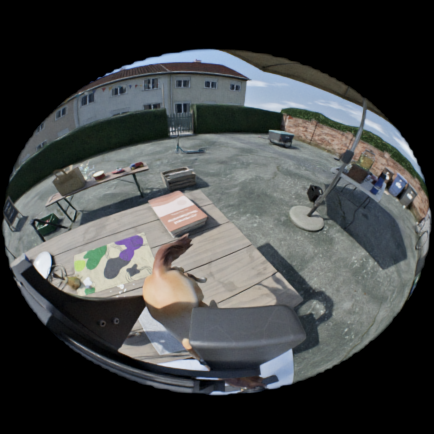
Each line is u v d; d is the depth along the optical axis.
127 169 1.539
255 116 5.256
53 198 1.130
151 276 0.115
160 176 2.261
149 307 0.095
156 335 0.278
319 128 4.586
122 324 0.073
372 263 1.139
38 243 1.116
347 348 0.426
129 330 0.077
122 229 0.550
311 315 0.836
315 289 1.010
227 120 5.014
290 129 5.935
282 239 1.412
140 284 0.394
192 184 2.060
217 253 0.494
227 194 1.924
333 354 0.439
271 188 2.098
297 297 0.375
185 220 0.513
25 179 2.108
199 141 4.052
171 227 0.487
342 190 2.235
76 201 1.779
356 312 0.753
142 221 0.587
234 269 0.452
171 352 0.240
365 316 0.676
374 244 1.348
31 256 0.361
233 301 0.374
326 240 1.408
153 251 0.486
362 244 1.357
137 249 0.487
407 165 1.833
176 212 0.541
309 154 3.986
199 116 4.402
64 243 0.465
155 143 4.012
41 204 1.746
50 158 2.577
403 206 2.330
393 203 2.374
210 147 3.531
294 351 0.601
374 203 2.145
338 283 1.026
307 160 3.405
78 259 0.423
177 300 0.096
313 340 0.650
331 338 0.616
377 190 0.911
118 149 3.840
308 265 1.191
